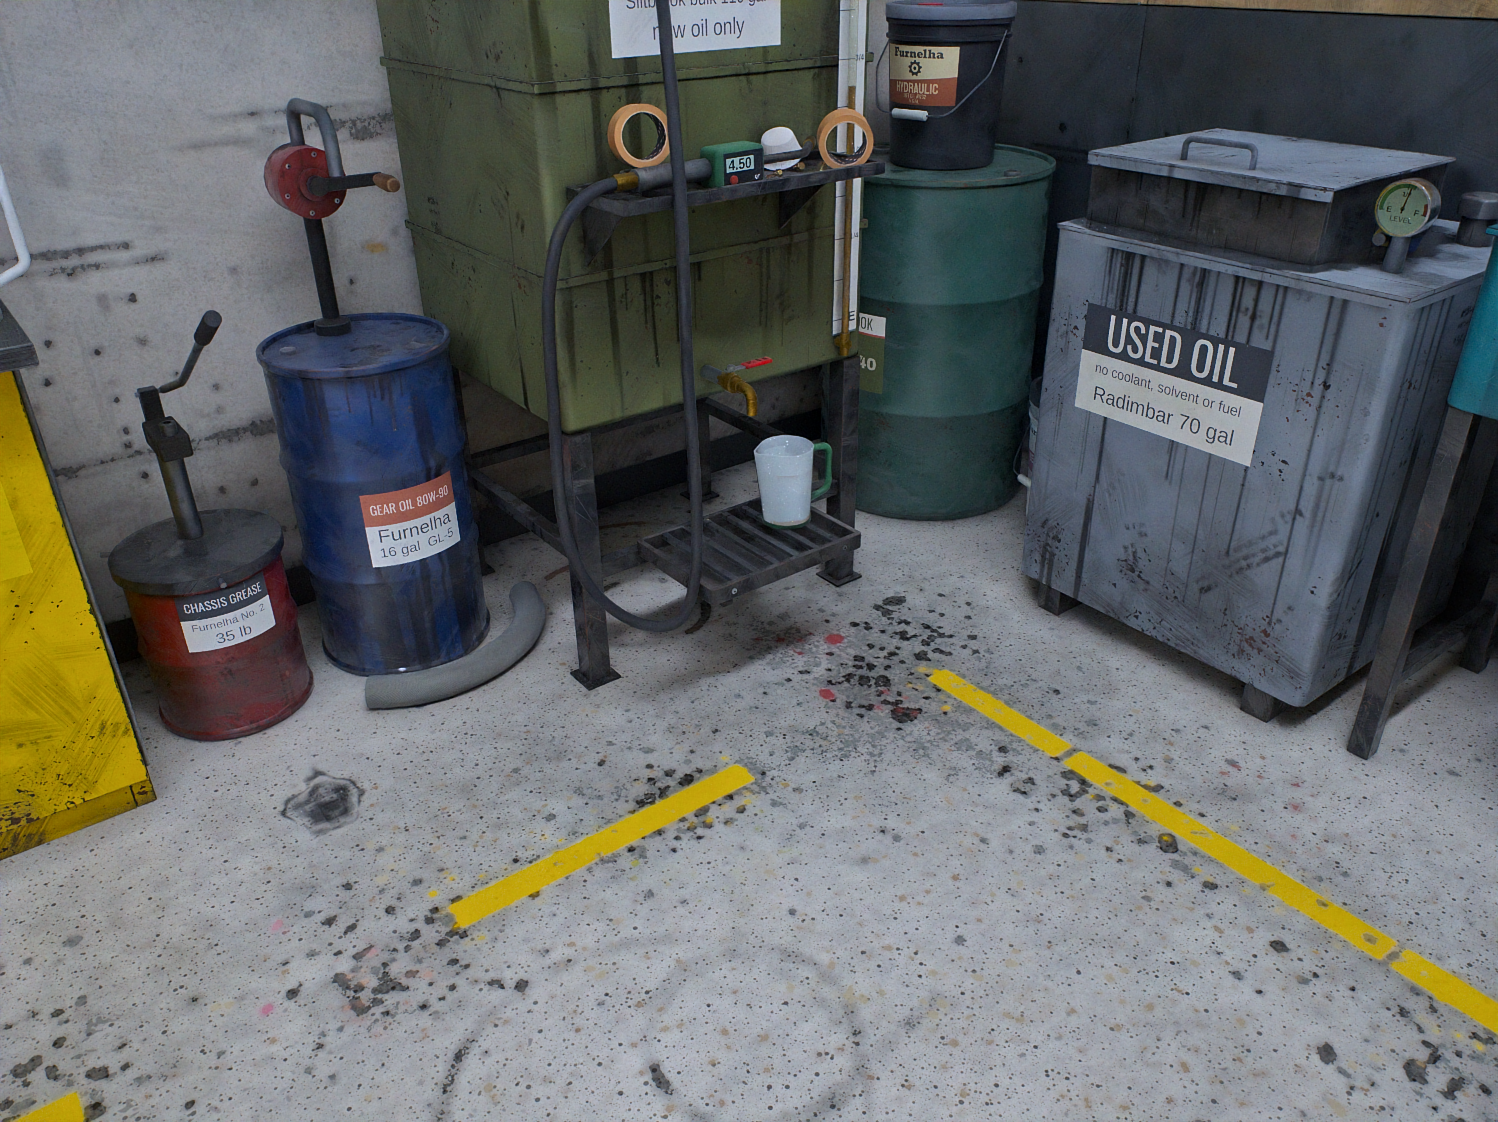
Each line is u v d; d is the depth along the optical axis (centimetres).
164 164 220.7
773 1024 166.2
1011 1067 159.4
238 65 222.1
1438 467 189.8
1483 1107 153.1
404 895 189.5
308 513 230.1
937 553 290.8
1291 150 222.8
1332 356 193.2
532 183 195.6
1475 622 228.5
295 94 230.1
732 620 263.8
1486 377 179.0
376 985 173.3
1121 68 282.4
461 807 208.4
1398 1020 165.3
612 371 215.2
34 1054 163.3
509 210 205.4
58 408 225.4
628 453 314.8
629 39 192.2
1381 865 192.6
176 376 236.4
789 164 212.3
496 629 261.7
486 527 295.4
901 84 277.1
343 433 218.2
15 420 170.9
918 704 234.3
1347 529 201.1
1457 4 222.0
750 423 289.4
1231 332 206.6
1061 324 236.1
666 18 183.3
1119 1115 152.7
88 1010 169.9
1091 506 244.3
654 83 198.1
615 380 216.4
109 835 203.1
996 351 287.9
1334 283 189.3
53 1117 154.5
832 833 201.1
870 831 201.4
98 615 190.7
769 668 246.4
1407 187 187.6
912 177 274.8
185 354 235.9
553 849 198.5
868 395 296.3
